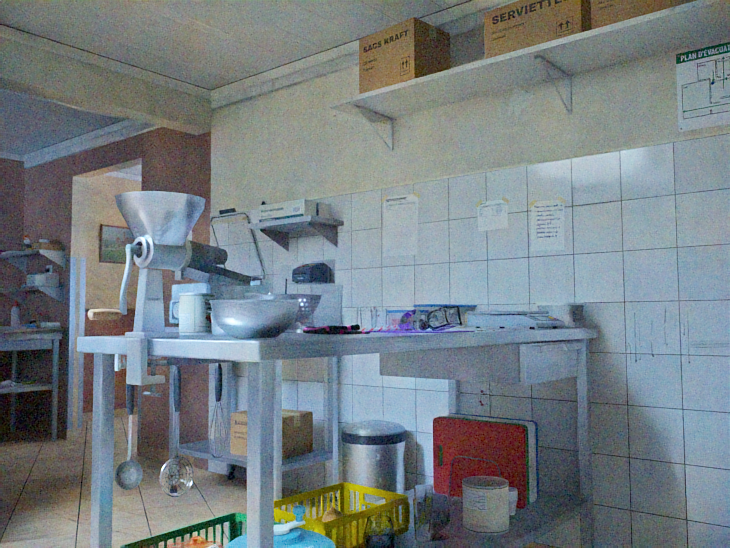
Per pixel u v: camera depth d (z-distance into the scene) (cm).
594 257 274.0
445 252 319.2
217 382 218.7
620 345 265.9
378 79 305.9
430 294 323.5
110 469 174.2
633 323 263.2
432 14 325.9
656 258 258.8
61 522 317.4
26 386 529.2
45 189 576.5
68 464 445.0
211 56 377.5
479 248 307.7
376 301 344.0
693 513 246.7
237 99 415.1
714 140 247.8
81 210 552.2
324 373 364.3
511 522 234.8
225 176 425.1
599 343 271.2
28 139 548.0
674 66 258.1
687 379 250.0
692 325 249.7
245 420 345.8
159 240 157.0
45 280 539.1
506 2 304.6
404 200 335.3
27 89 355.6
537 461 260.5
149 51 370.1
